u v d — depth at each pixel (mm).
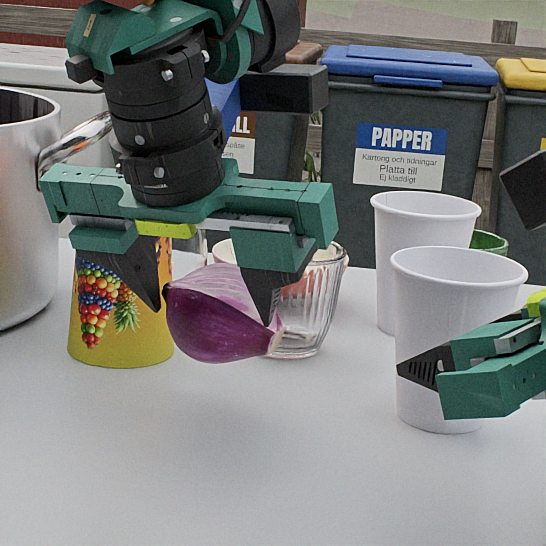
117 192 654
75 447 659
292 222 612
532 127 2871
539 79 2822
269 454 669
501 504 627
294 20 617
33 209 833
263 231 614
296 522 591
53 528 567
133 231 676
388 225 868
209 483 627
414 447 693
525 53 4187
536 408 769
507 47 4189
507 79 2834
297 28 622
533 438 719
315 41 4271
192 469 642
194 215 613
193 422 706
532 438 719
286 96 663
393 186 2963
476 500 630
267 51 622
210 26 596
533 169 484
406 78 2842
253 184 627
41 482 614
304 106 661
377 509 611
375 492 631
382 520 600
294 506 608
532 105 2853
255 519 591
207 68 620
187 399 741
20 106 963
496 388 480
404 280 697
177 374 783
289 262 621
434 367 571
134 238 678
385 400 764
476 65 2962
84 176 666
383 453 681
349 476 648
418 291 688
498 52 4198
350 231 3017
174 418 710
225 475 638
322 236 613
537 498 638
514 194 492
